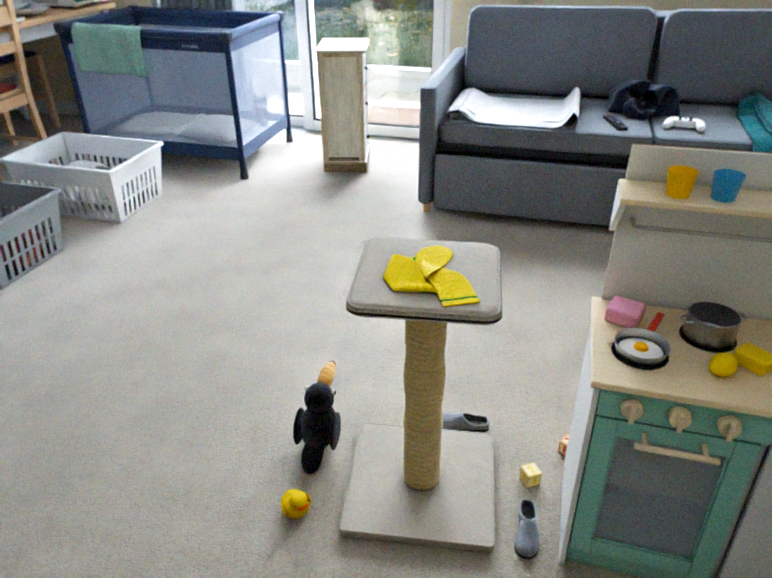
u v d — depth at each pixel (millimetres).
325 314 2324
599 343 1263
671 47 2944
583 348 2135
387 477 1632
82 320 2308
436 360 1396
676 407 1153
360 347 2152
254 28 3314
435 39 3642
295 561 1464
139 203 3178
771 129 2585
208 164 3646
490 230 2894
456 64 3141
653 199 1173
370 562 1459
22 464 1727
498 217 3010
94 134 3586
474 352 2122
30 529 1550
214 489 1643
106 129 3729
